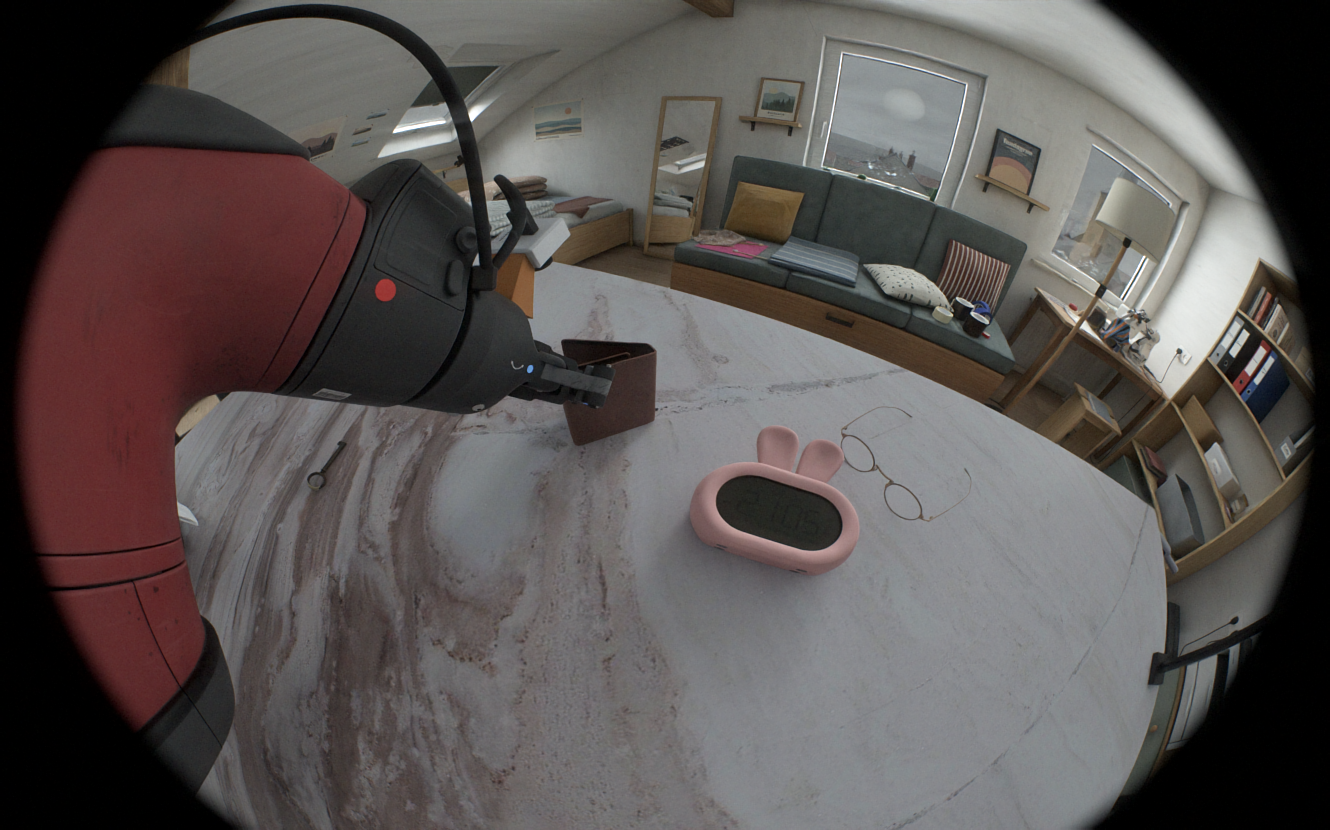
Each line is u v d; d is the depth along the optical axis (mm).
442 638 204
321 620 186
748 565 269
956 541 275
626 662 209
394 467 316
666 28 1208
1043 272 1359
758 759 147
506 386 160
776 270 1636
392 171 78
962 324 1422
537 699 180
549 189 2764
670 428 372
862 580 255
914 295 1438
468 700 170
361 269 72
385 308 85
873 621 227
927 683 176
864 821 81
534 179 2458
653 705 184
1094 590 193
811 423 385
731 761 148
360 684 154
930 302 1435
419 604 221
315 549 234
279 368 64
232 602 158
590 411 317
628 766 144
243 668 110
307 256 55
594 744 157
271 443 316
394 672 172
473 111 1898
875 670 194
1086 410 996
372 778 85
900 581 251
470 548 265
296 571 212
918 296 1436
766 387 424
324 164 1338
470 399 149
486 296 137
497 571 253
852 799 104
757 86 1429
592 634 223
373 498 287
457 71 1242
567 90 1862
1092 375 1486
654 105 1795
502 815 93
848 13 715
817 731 161
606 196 2606
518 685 186
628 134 2066
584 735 162
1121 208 419
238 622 145
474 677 185
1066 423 1164
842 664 202
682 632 228
